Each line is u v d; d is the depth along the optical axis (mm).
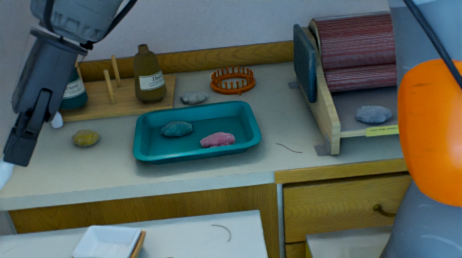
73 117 1291
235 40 1516
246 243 932
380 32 1146
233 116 1230
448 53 551
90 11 560
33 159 1136
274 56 1532
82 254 877
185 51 1515
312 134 1123
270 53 1526
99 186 1011
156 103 1315
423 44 568
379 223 1146
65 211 1100
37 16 563
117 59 1508
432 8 550
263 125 1183
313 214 1119
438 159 569
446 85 553
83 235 996
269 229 1164
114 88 1436
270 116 1222
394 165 1009
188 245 941
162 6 1447
